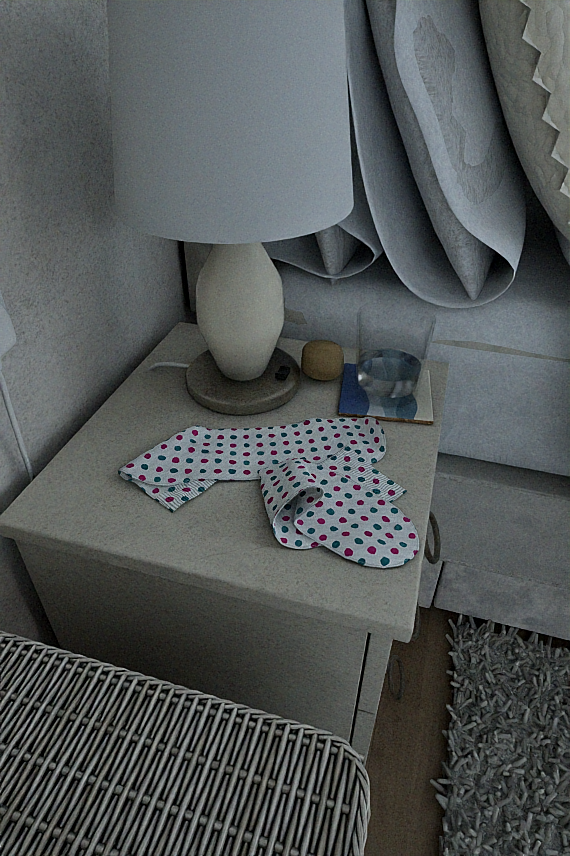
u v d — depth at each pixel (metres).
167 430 0.598
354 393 0.640
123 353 0.710
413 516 0.504
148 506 0.513
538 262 0.854
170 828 0.335
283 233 0.459
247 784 0.350
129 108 0.433
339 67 0.442
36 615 0.633
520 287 0.783
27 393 0.552
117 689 0.397
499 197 0.749
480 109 0.693
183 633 0.543
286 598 0.440
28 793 0.348
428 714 0.944
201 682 0.593
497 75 0.682
